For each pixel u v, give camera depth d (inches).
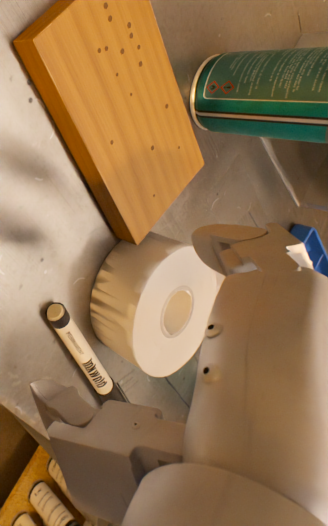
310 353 4.79
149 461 5.73
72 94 10.15
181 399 16.84
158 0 12.30
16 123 10.33
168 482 4.24
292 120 11.85
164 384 16.03
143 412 6.30
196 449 4.73
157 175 12.51
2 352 11.37
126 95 11.19
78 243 12.29
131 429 6.07
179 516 3.84
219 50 14.32
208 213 15.77
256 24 15.18
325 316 5.22
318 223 20.97
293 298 5.49
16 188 10.68
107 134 11.06
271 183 17.88
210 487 3.99
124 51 10.85
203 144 14.83
